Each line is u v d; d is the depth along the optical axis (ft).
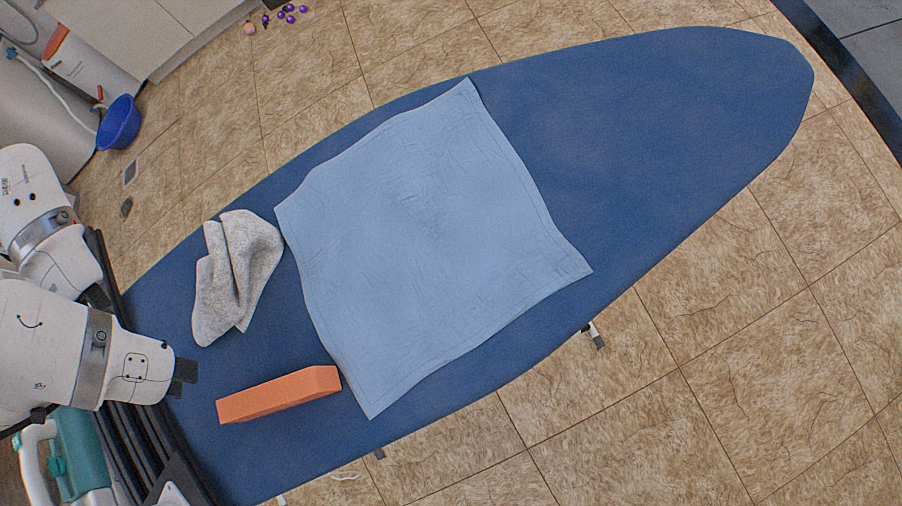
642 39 1.529
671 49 1.521
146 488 1.069
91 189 4.512
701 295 4.232
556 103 1.459
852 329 4.163
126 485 1.014
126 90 4.557
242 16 5.177
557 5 5.041
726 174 1.406
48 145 3.624
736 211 4.430
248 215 1.269
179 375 0.771
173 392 0.816
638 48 1.519
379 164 1.402
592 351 4.105
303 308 1.291
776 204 4.455
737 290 4.246
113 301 1.170
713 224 4.394
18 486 3.164
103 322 0.589
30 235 0.523
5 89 2.439
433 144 1.419
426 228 1.353
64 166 4.172
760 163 1.420
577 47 1.518
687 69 1.500
